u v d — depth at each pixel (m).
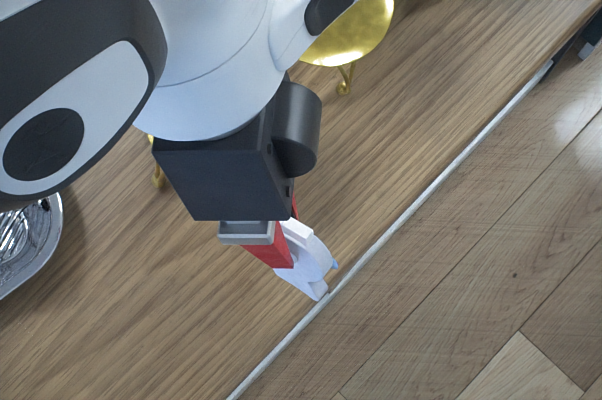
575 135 1.946
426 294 1.880
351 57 0.793
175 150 0.501
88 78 0.357
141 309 0.819
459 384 1.848
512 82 0.862
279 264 0.649
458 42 0.869
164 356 0.812
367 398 1.841
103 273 0.825
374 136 0.851
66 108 0.359
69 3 0.347
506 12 0.875
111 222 0.833
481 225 1.907
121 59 0.365
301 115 0.523
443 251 1.896
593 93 1.963
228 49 0.426
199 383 0.808
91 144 0.380
